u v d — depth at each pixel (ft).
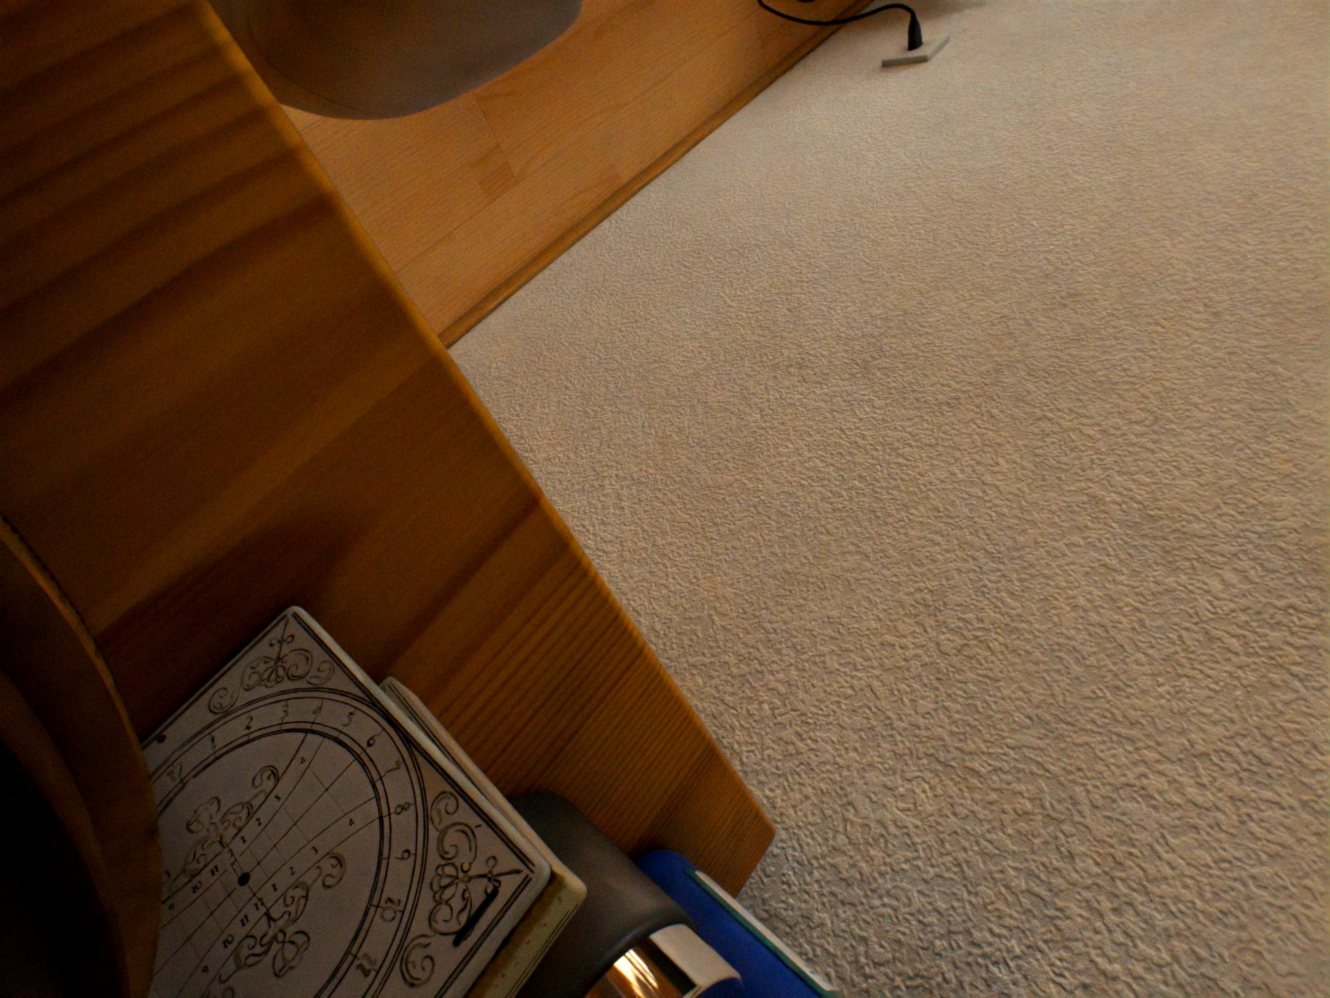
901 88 3.445
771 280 2.585
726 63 4.026
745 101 4.045
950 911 1.078
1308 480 1.359
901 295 2.243
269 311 0.373
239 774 0.360
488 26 0.839
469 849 0.316
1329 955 0.904
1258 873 0.986
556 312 3.015
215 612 0.399
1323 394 1.477
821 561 1.628
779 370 2.189
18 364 0.306
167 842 0.345
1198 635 1.232
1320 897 0.946
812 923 1.130
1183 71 2.618
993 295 2.085
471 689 0.564
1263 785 1.054
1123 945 0.982
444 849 0.318
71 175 0.300
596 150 3.552
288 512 0.413
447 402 0.470
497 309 3.252
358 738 0.359
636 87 3.614
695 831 0.943
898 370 1.998
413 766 0.345
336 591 0.451
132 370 0.337
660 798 0.845
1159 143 2.341
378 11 0.812
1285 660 1.159
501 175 3.210
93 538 0.345
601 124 3.526
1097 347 1.795
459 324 3.204
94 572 0.350
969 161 2.700
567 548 0.597
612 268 3.130
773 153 3.422
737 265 2.753
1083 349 1.807
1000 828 1.132
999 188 2.490
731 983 0.530
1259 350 1.613
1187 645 1.227
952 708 1.292
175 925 0.319
